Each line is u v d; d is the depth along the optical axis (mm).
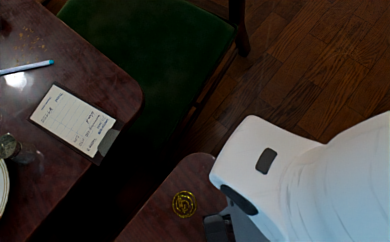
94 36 1090
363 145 210
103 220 1225
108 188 1302
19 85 796
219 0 1539
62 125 738
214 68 1092
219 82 1273
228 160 307
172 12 1078
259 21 1470
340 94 1305
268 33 1443
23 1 888
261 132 320
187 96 1009
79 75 782
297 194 267
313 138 1259
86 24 1109
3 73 807
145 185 1285
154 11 1089
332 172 227
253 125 324
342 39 1385
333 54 1367
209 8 1138
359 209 204
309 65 1365
